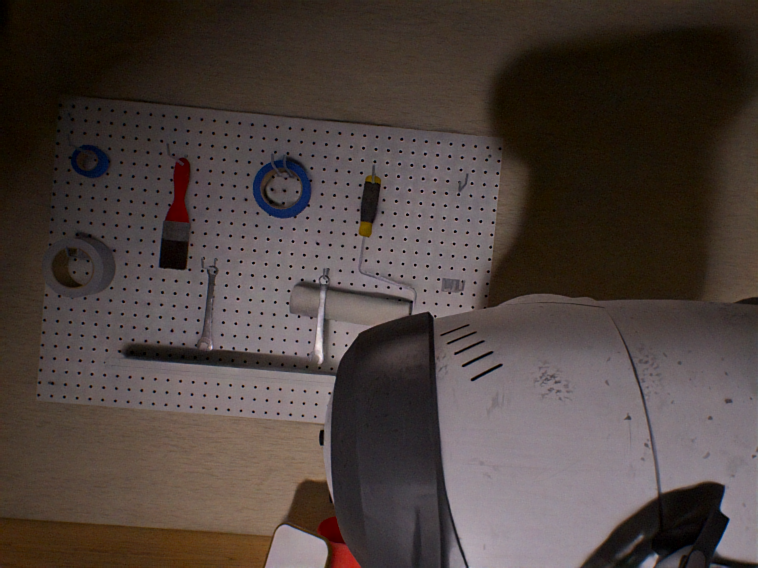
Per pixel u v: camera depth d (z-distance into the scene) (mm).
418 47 1050
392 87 1050
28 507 1050
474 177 1039
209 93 1040
